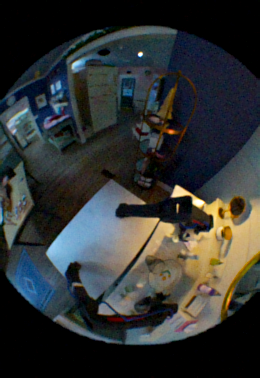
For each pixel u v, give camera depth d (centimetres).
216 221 47.3
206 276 25.8
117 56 81.4
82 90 134.3
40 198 127.0
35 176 148.8
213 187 88.6
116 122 318.0
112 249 44.9
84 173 174.7
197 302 14.4
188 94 50.5
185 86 45.2
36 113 118.2
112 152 216.3
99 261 39.5
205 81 30.5
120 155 213.6
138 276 38.5
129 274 38.7
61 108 144.0
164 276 38.3
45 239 92.1
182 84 44.9
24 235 74.1
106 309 19.5
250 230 21.6
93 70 89.1
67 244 40.2
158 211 31.3
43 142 214.0
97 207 56.9
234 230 34.3
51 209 123.5
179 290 29.6
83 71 81.0
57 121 141.5
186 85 43.9
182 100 58.6
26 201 51.6
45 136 194.4
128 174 187.1
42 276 46.7
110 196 62.3
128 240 49.1
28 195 58.4
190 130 78.5
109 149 221.3
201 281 25.7
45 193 135.4
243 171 45.1
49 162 177.6
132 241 49.1
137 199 63.9
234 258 21.4
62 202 135.6
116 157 208.5
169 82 48.8
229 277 14.9
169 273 39.5
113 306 22.4
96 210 55.8
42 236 92.5
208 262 32.5
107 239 47.6
